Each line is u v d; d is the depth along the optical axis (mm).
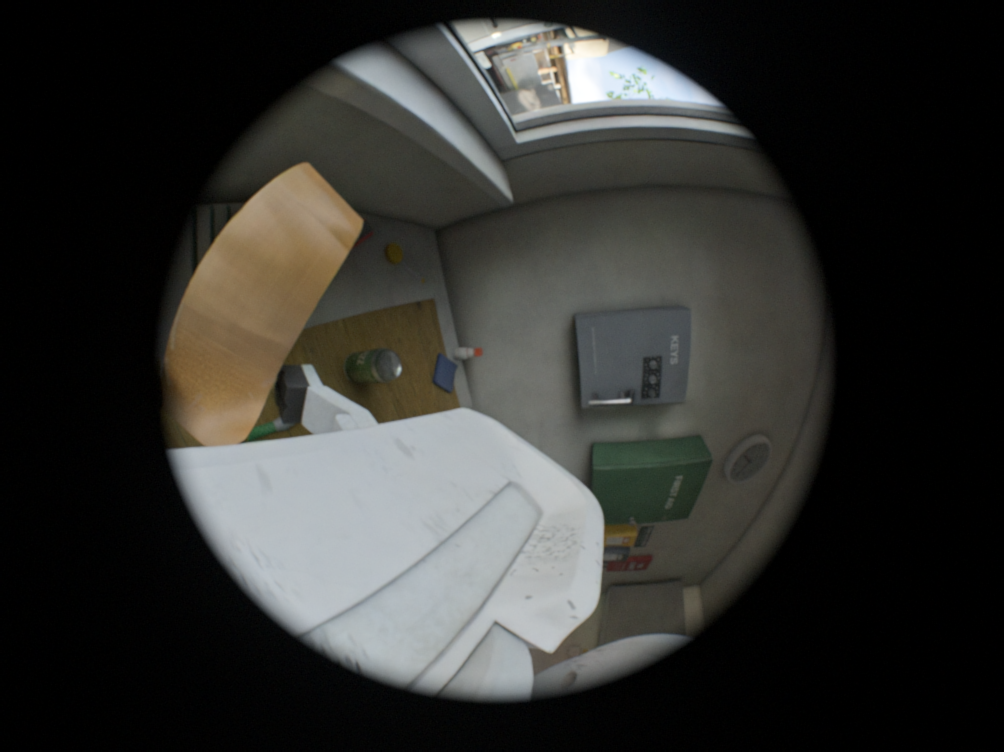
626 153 346
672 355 593
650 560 953
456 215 682
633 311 622
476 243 762
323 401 69
